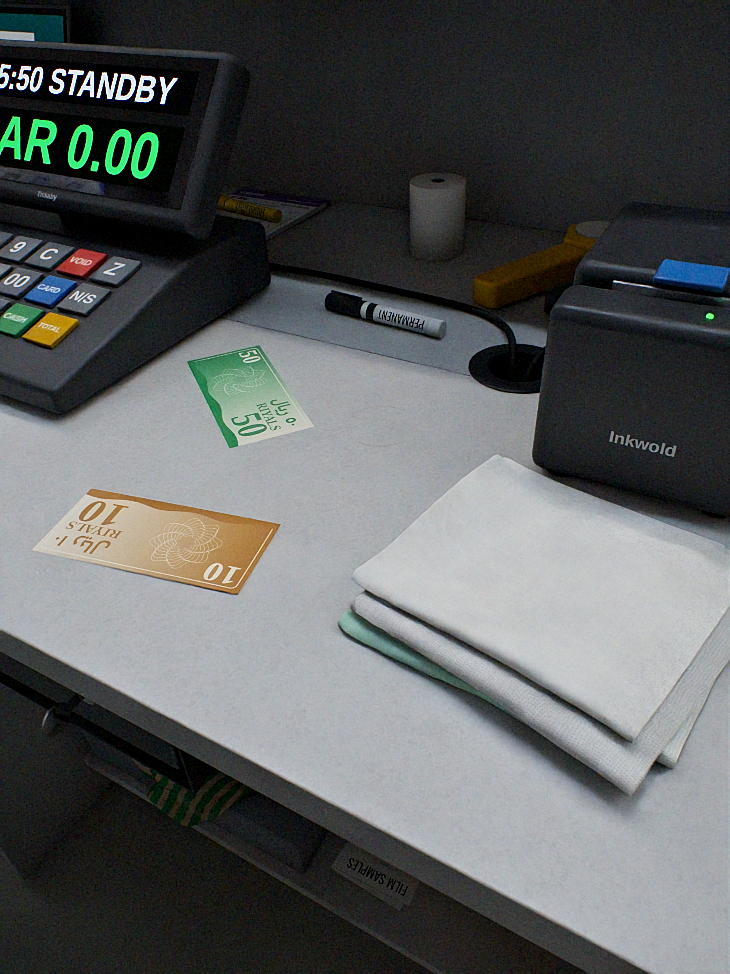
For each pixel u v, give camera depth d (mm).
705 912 303
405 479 536
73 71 719
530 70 830
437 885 338
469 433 579
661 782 347
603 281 480
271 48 967
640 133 812
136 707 400
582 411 482
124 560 479
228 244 725
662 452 470
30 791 1029
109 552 486
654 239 506
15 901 1051
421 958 849
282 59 968
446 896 901
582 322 448
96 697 423
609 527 464
